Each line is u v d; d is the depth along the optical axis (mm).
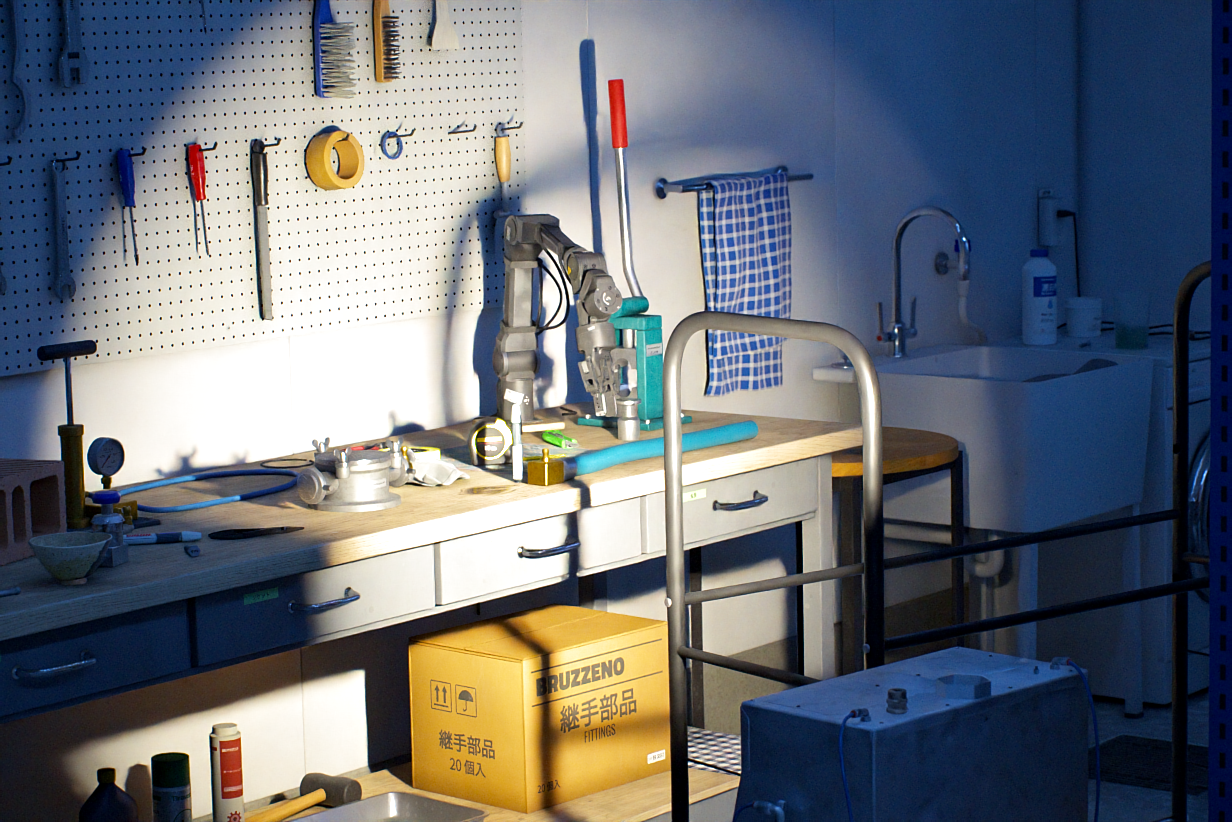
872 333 7388
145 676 4582
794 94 7062
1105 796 6587
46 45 5246
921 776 3872
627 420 5846
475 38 6128
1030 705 4021
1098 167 8086
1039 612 4659
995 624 4600
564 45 6390
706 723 6940
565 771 5673
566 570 5365
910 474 6433
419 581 5059
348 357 5933
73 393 5381
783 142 7040
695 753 6026
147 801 5588
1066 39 8027
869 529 4428
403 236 5999
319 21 5738
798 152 7090
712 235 6746
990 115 7751
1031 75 7897
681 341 4755
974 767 3948
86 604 4403
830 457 6000
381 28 5870
